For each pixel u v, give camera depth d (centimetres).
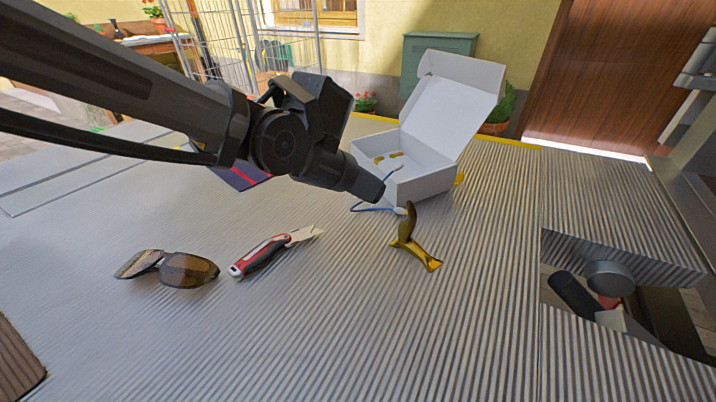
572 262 51.0
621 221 51.0
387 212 54.2
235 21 158.2
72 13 276.6
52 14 12.1
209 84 21.4
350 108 31.6
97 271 43.7
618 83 223.3
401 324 35.8
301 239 46.6
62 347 34.2
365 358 32.5
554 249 51.4
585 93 236.8
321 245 47.4
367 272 42.6
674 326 60.0
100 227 52.1
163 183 64.2
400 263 43.9
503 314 36.7
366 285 40.7
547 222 51.1
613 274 45.6
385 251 46.0
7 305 39.1
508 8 213.6
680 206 54.0
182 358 32.9
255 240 48.6
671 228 49.2
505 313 36.8
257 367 32.0
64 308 38.5
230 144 20.7
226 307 38.2
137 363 32.5
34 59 11.8
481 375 30.9
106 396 29.9
